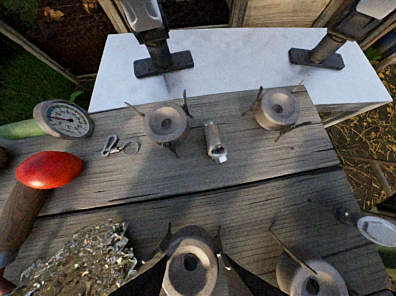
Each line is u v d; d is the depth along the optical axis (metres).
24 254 0.139
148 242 0.146
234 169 0.174
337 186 0.168
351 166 1.001
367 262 0.142
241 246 0.147
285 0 0.758
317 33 0.384
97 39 0.832
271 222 0.155
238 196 0.163
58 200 0.158
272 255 0.144
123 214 0.155
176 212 0.157
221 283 0.136
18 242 0.125
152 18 0.175
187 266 0.113
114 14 0.700
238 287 0.072
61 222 0.150
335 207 0.160
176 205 0.159
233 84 0.314
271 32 0.379
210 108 0.201
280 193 0.165
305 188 0.167
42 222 0.150
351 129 1.102
